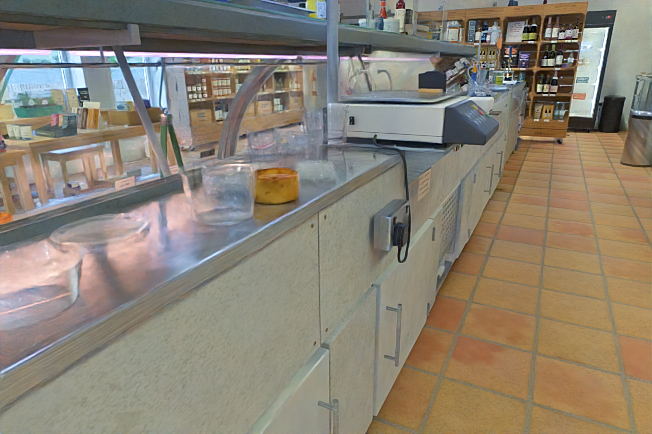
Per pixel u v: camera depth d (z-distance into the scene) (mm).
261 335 664
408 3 8526
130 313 421
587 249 2736
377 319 1173
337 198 814
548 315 2028
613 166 4900
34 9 614
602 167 4854
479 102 1293
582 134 7079
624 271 2444
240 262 590
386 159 1038
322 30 1346
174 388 509
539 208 3514
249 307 625
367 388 1176
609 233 2986
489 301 2152
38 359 346
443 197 1766
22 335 369
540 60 6299
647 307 2085
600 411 1467
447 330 1925
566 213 3391
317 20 1303
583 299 2160
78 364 392
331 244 848
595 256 2637
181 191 788
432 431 1395
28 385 342
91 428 414
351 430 1104
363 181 920
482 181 2738
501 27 6122
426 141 1129
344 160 1028
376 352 1207
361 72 1666
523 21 6241
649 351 1768
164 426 503
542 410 1474
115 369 429
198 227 611
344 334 964
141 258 514
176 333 499
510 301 2150
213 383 574
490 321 1985
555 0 7321
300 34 1238
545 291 2240
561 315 2026
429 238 1582
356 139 1265
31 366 342
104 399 423
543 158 5343
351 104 1193
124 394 444
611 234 2968
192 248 541
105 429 429
